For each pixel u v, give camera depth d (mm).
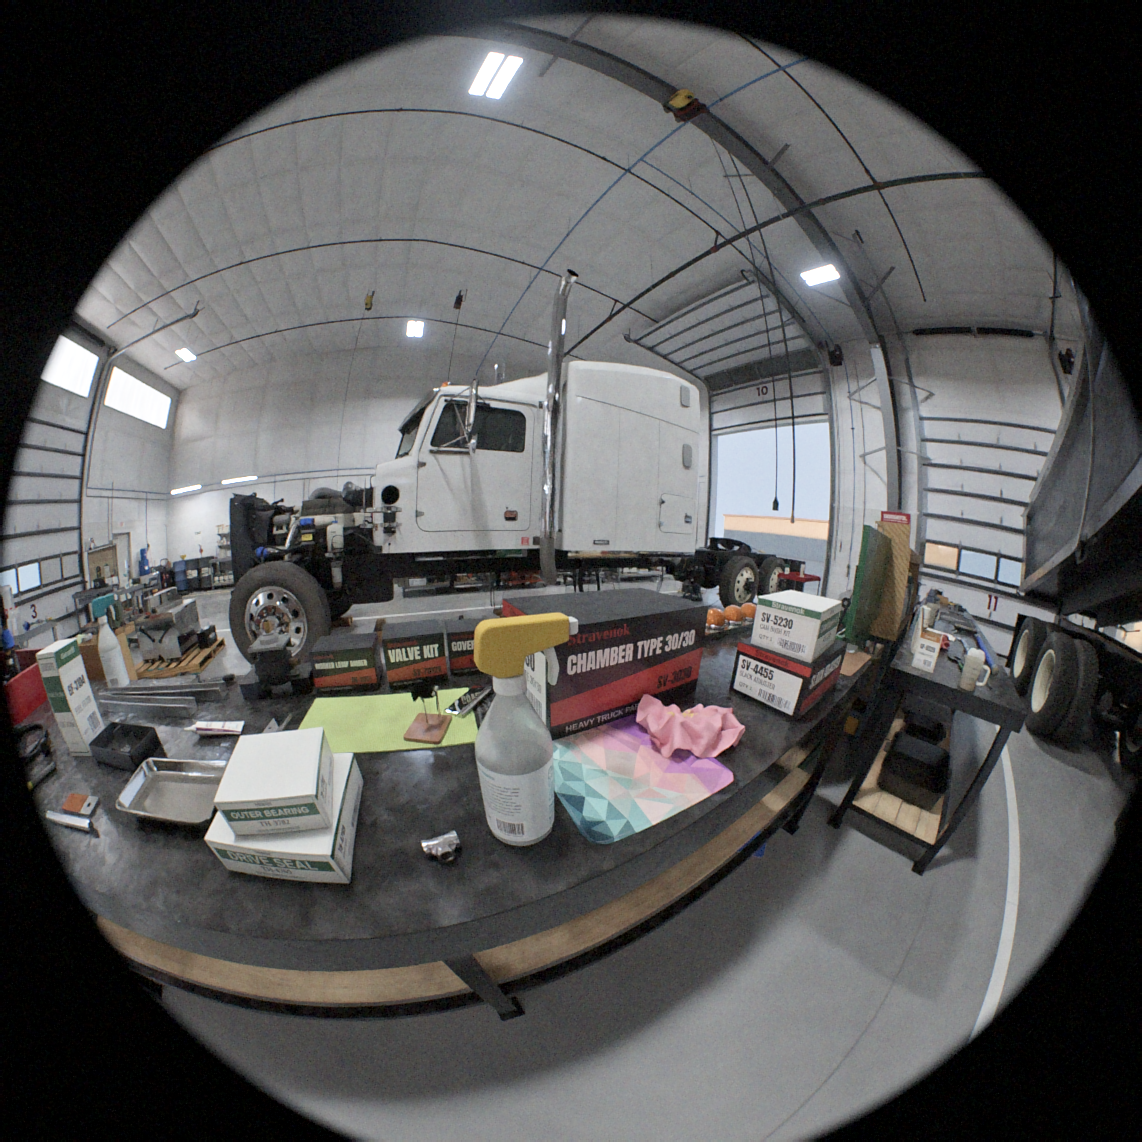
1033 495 1297
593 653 563
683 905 668
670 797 418
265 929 104
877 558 1217
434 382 8362
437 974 393
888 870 719
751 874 970
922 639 900
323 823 231
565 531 3191
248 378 4983
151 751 194
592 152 1569
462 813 369
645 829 362
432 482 2687
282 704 517
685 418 3619
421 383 8166
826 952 491
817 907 707
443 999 332
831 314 4010
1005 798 608
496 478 2981
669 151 1458
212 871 120
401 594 6063
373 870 245
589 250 4071
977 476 2845
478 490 2922
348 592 3086
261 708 478
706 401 8820
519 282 5157
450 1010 310
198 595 4872
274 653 536
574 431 2966
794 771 1192
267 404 5696
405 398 8060
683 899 690
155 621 1450
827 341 4960
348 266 3271
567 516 3152
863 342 4189
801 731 554
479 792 414
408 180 1692
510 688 306
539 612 602
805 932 615
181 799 169
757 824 935
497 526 3095
